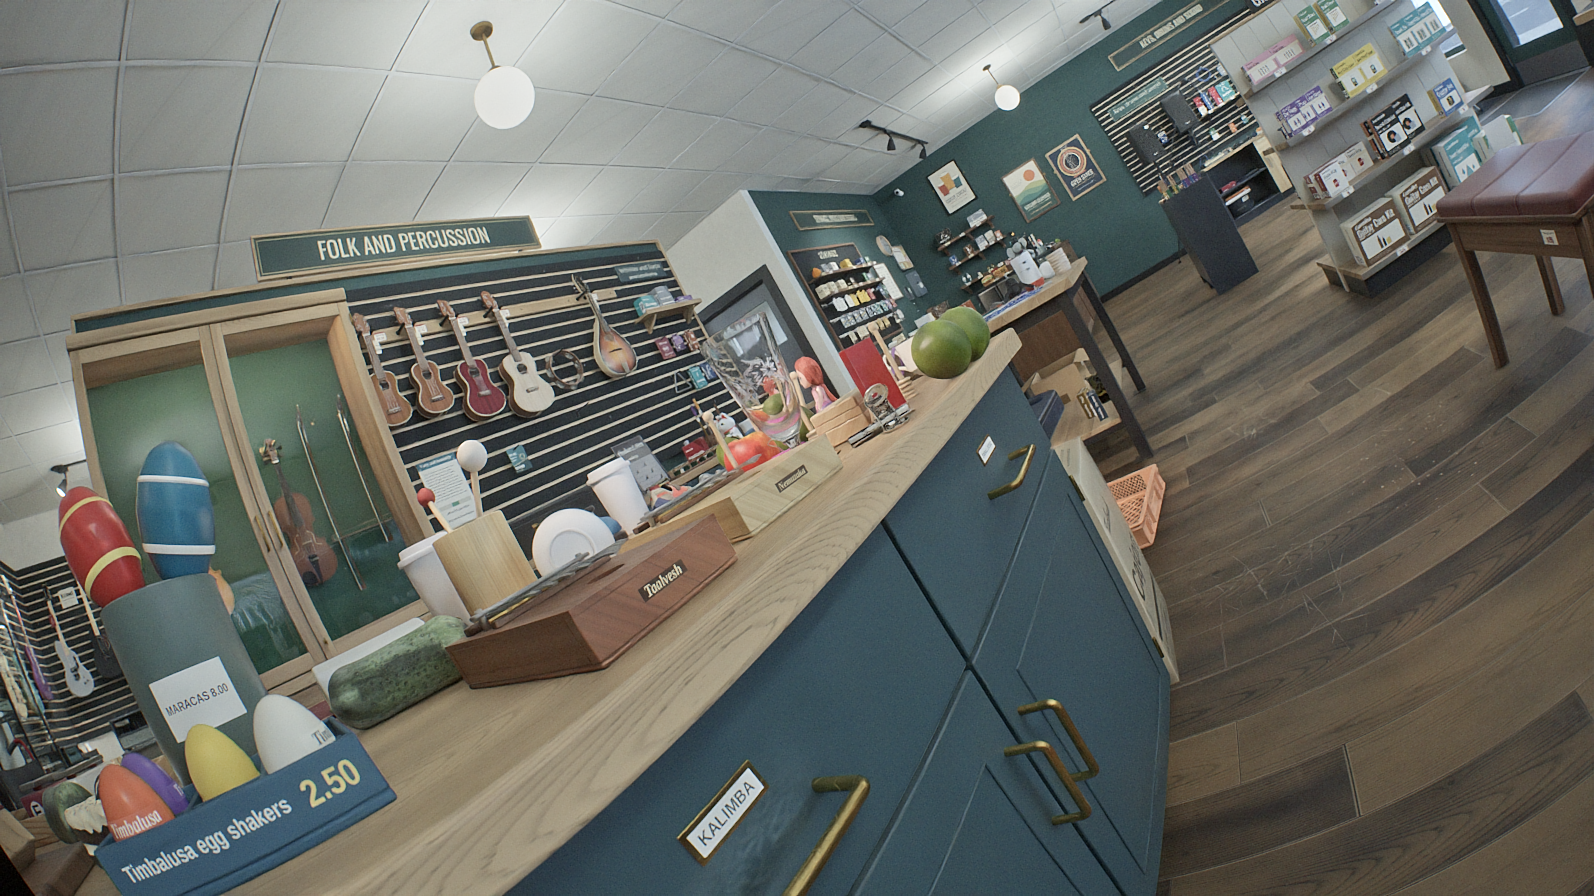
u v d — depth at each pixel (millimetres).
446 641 356
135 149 1224
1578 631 346
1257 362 2414
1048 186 7818
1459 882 210
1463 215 977
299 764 125
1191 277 5463
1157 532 1676
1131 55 7131
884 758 335
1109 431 2329
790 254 5978
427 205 3090
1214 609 1156
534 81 2770
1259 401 2042
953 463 639
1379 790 449
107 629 143
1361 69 2068
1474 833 255
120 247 1429
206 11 1134
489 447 2459
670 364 3725
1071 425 2610
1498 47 2682
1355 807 455
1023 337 5057
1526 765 268
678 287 4161
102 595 156
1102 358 2302
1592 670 272
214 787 105
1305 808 520
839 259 6829
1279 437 1688
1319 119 2148
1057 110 7649
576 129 3398
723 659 262
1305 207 2432
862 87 5142
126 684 1731
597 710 200
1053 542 757
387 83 2102
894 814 316
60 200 969
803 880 200
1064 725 463
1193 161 7000
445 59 2232
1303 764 602
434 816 129
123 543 192
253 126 1698
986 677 475
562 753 176
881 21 4187
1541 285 1086
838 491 429
